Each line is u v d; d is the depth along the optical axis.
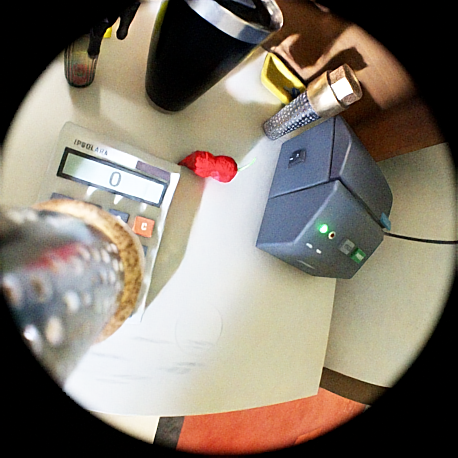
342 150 0.218
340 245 0.238
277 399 0.269
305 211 0.224
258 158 0.306
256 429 1.107
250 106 0.312
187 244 0.226
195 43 0.128
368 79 0.351
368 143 0.409
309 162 0.254
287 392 0.281
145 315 0.193
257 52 0.344
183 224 0.227
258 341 0.263
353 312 0.410
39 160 0.158
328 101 0.223
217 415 0.987
